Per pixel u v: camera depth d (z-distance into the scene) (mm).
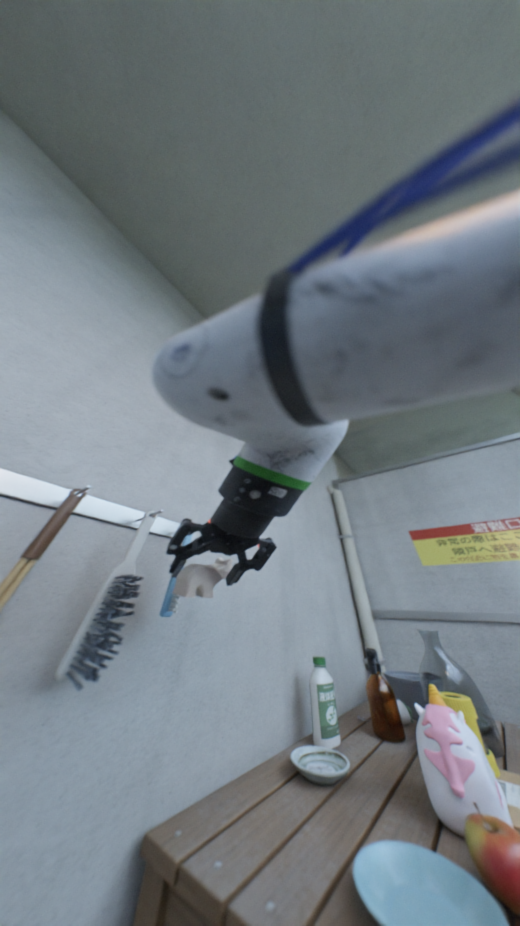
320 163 740
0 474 331
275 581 697
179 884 244
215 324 137
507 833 247
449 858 270
